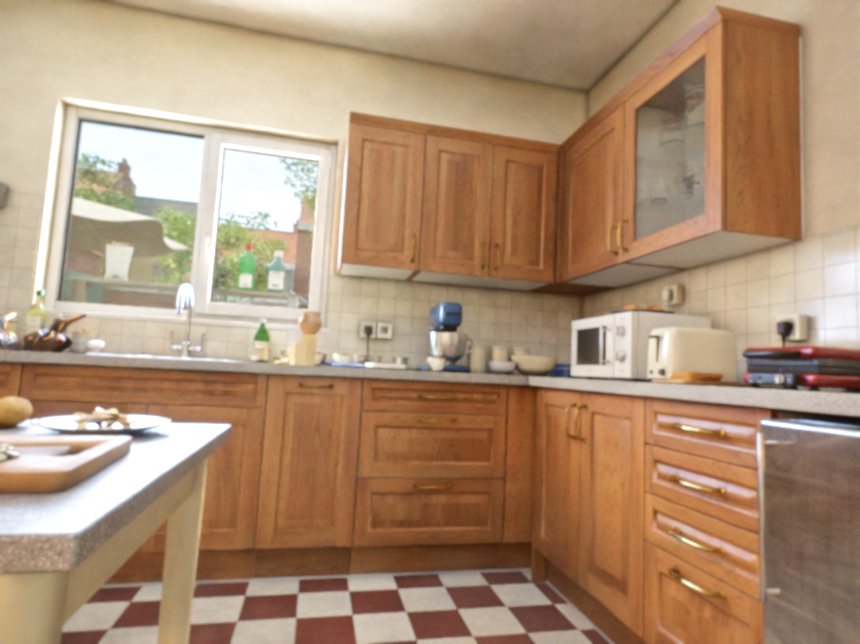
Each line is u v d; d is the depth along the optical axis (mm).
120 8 2685
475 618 1902
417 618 1879
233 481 2085
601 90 3108
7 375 1945
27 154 2534
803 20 1795
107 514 429
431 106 3024
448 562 2312
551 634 1814
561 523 2039
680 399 1455
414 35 2802
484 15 2620
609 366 2048
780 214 1710
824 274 1643
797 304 1727
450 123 3042
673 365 1669
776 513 1071
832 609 948
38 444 617
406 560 2271
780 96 1750
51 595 416
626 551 1628
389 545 2260
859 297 1533
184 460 677
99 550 538
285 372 2122
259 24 2780
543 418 2259
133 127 2758
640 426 1591
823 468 981
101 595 1942
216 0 2615
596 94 3164
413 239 2590
